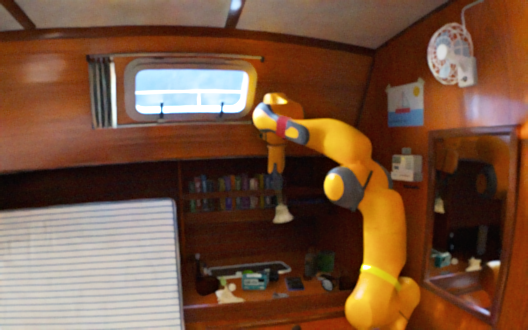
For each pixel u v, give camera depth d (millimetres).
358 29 1004
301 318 1235
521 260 634
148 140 1232
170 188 1805
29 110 1002
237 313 1200
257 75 1157
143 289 1051
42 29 850
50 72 951
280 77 1182
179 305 1064
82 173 1686
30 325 993
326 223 1845
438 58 780
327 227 1835
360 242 1476
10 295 1001
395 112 1115
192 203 1652
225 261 1843
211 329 1199
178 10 874
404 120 1069
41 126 1055
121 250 1066
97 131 1151
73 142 1141
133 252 1068
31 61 903
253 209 1640
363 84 1272
